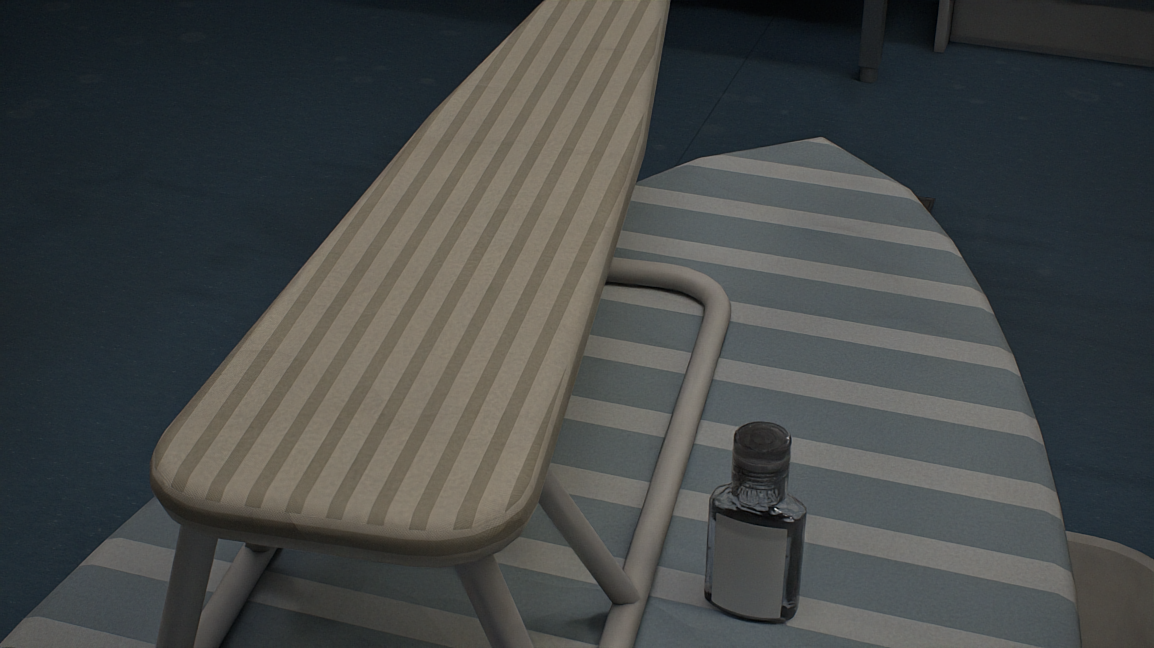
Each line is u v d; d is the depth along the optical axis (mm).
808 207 946
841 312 856
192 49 3430
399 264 640
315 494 525
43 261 2737
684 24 3558
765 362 818
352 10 3604
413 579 686
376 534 517
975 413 785
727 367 814
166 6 3613
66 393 2434
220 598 657
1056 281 2715
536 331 603
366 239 655
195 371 2483
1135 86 3326
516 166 706
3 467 2290
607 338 834
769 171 981
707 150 3082
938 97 3276
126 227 2831
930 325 846
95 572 688
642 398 792
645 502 713
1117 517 2224
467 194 686
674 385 801
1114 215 2896
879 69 3381
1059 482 2284
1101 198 2945
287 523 522
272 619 666
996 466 752
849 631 663
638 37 818
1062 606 677
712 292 848
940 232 926
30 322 2588
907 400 793
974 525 718
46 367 2488
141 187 2946
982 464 753
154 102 3226
